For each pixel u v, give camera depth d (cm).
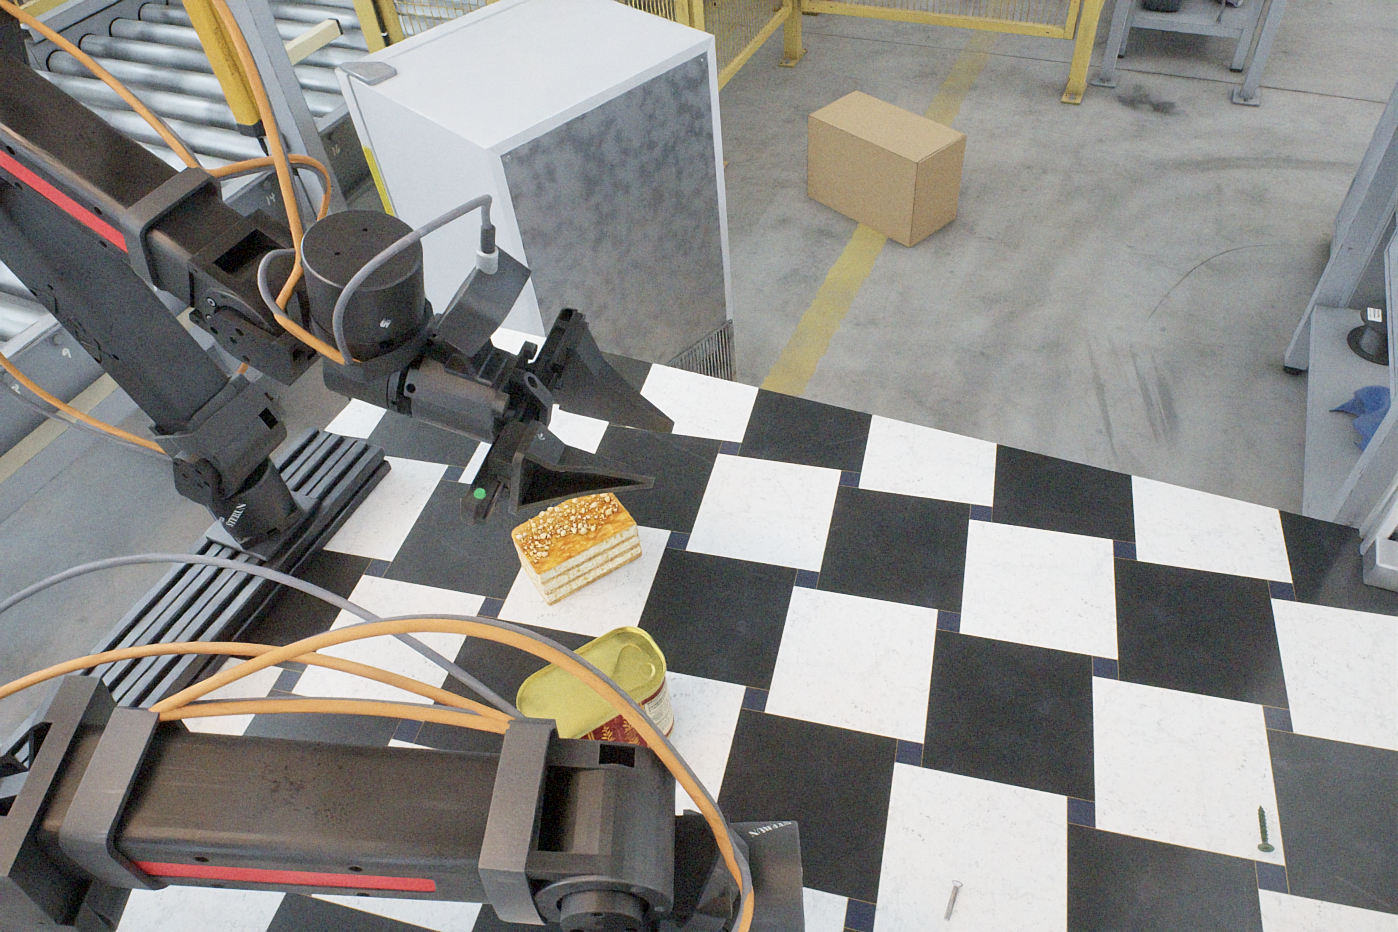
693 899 43.1
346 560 83.6
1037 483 84.1
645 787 41.2
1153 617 73.8
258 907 63.3
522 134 141.7
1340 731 66.4
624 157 158.7
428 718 40.5
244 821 37.7
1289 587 74.8
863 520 82.6
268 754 39.7
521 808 39.0
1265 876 60.1
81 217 55.7
